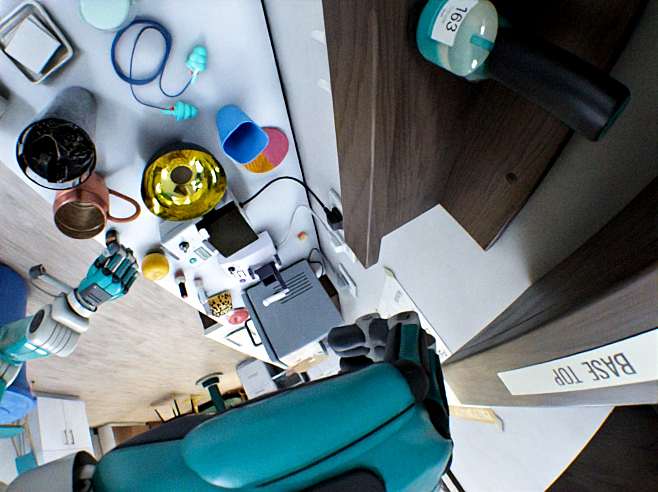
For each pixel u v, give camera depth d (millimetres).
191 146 371
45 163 204
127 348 2127
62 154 211
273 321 807
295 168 601
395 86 80
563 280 83
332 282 1120
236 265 673
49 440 1580
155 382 3012
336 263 832
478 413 354
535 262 158
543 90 55
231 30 318
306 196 694
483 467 443
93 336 1749
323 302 828
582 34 63
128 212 448
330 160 432
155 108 346
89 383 2204
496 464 370
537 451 233
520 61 56
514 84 63
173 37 285
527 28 81
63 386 1982
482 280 225
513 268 181
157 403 3682
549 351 59
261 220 673
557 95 52
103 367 2135
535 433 227
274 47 378
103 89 281
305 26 264
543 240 145
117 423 3521
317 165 509
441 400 52
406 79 99
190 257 543
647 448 70
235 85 389
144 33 260
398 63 74
